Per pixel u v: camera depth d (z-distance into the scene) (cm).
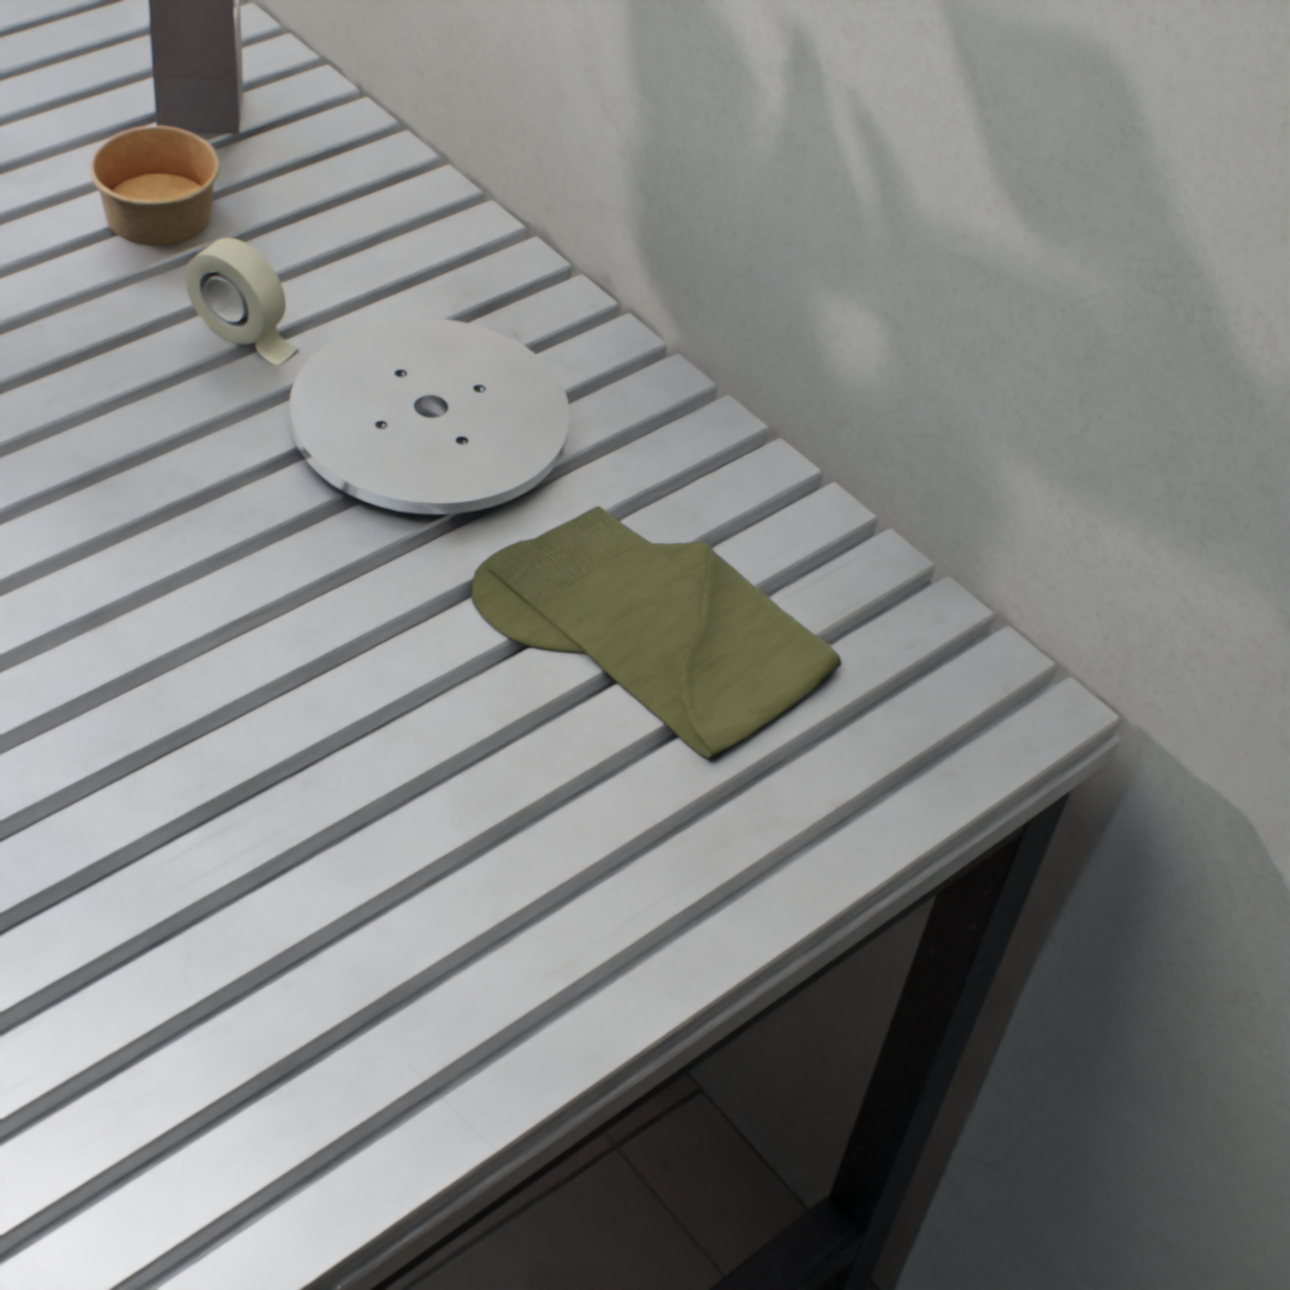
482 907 91.5
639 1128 165.9
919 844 96.8
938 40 100.8
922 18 101.0
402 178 128.7
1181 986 115.6
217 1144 82.3
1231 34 87.4
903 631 106.2
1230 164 90.1
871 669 104.1
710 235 121.5
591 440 113.3
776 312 119.6
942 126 103.0
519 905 91.8
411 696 99.6
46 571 103.0
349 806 94.4
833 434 120.0
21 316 114.9
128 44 134.1
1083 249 98.9
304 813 93.9
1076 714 103.7
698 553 107.8
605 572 105.9
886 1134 130.3
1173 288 95.5
